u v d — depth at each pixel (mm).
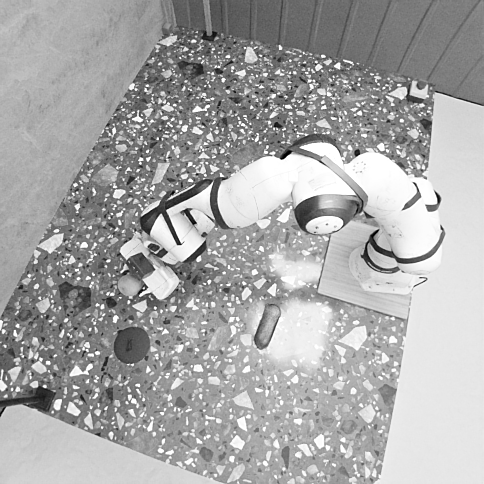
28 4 882
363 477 931
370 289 1104
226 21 2499
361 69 1497
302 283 1139
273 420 989
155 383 1026
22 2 868
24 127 975
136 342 1064
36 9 903
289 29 2402
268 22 2404
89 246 1188
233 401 1008
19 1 861
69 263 1165
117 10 1210
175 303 1115
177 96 1436
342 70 1493
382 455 951
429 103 1428
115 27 1232
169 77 1477
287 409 1000
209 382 1027
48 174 1141
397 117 1397
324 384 1025
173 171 1300
